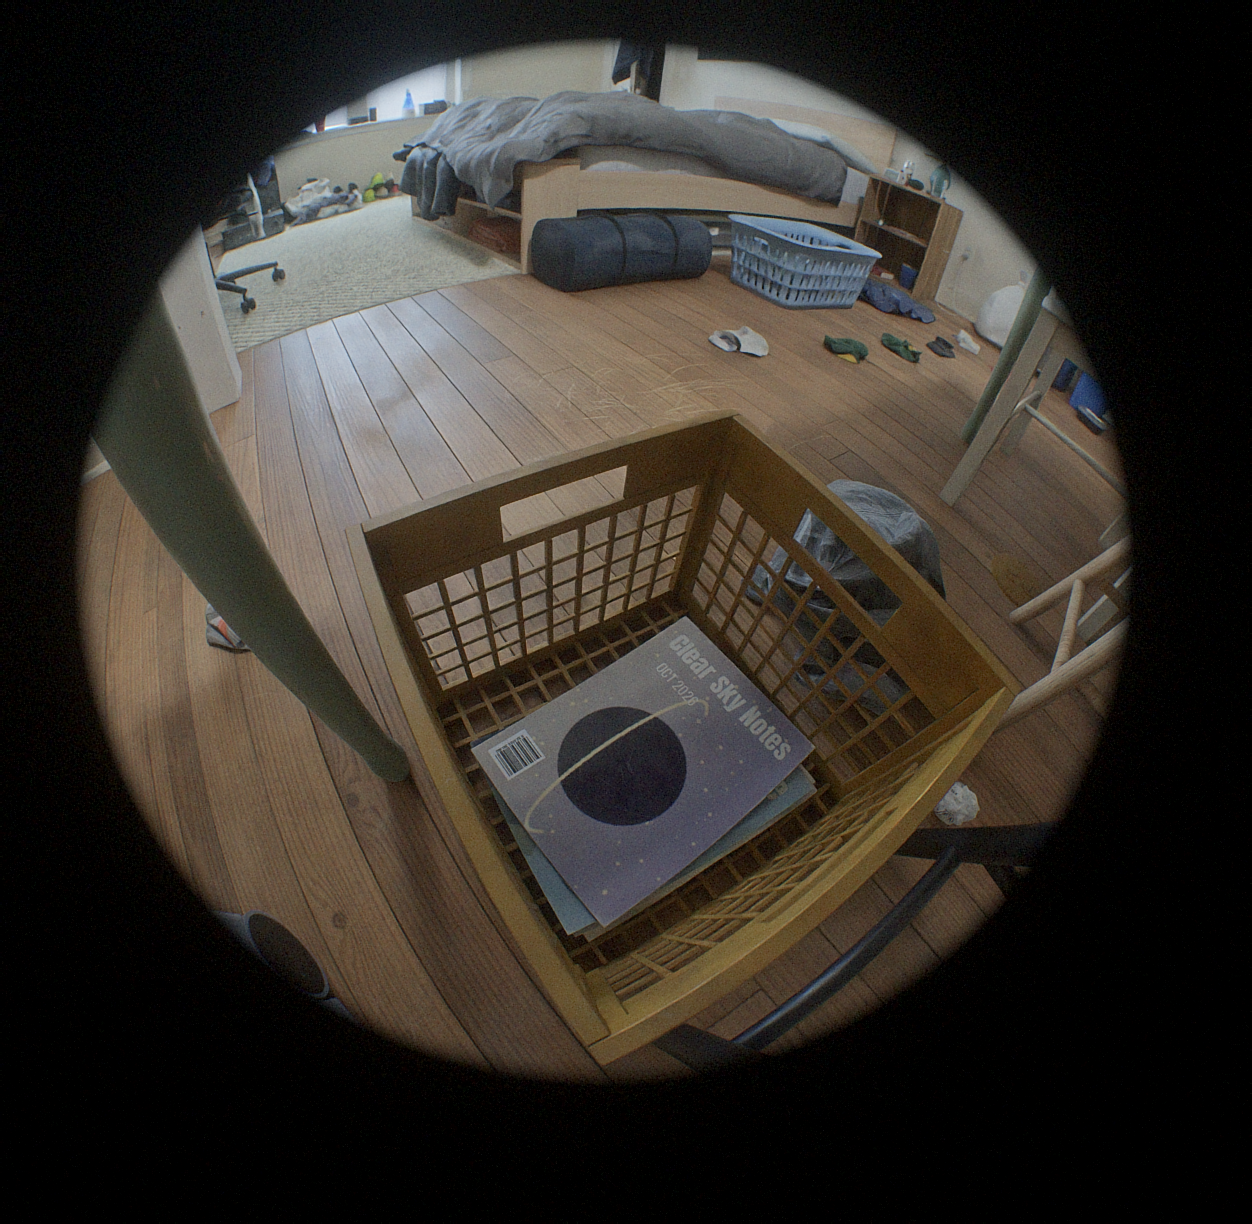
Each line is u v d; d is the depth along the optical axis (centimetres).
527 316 118.5
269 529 65.8
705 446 43.5
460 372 97.2
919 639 31.9
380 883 37.9
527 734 45.4
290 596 24.2
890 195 186.1
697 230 136.5
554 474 35.5
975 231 165.1
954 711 29.8
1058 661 40.2
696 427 39.9
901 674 34.3
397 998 30.5
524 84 289.7
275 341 110.9
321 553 63.7
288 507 69.1
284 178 250.2
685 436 40.1
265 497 70.3
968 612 64.7
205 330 74.3
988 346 166.2
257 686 49.6
